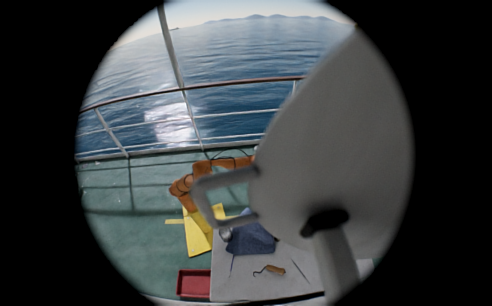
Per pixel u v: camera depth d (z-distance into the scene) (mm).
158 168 2278
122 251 1421
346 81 73
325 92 80
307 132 101
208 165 719
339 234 128
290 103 91
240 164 792
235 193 1890
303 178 127
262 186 157
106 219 1690
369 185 112
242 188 1935
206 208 157
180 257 1400
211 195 1892
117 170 2303
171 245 1484
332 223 132
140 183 2089
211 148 2524
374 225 154
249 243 931
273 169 135
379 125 78
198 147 2505
